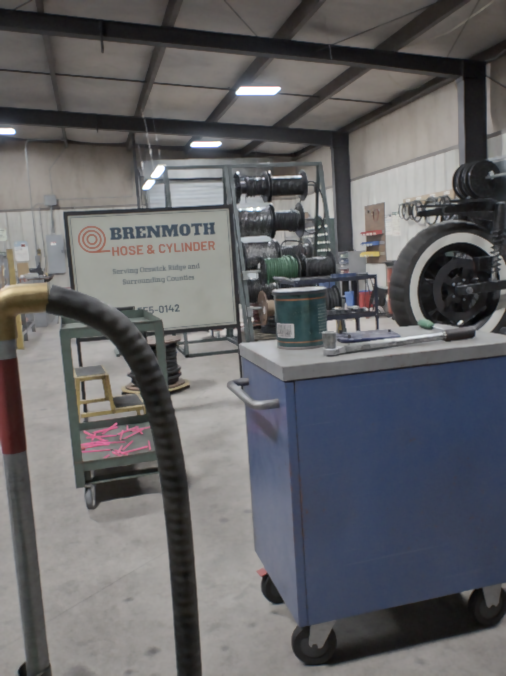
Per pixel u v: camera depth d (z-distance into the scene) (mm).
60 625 2004
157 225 4699
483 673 1656
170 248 4743
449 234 2872
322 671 1705
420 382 1651
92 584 2248
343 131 12624
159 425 688
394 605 1709
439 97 9590
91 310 653
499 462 1743
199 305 4850
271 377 1668
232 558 2373
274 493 1756
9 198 14609
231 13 7150
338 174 12776
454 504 1721
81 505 2992
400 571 1702
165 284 4765
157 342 2912
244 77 9521
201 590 2159
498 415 1725
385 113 11136
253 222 7925
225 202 7875
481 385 1700
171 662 1785
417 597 1725
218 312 4895
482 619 1843
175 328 4823
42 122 11243
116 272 4662
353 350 1669
